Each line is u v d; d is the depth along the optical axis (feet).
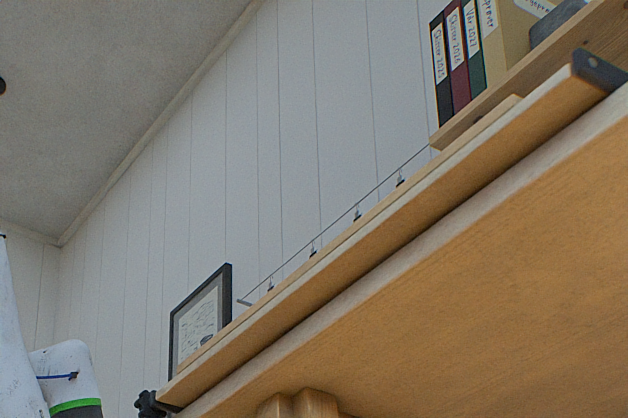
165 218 10.733
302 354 3.564
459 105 5.802
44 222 13.181
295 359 3.597
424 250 3.050
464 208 2.942
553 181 2.735
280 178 8.789
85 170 12.262
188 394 4.085
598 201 2.805
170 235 10.513
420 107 7.279
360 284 3.290
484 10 5.831
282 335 3.663
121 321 11.093
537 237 2.948
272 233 8.668
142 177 11.587
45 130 11.679
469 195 2.957
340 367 3.639
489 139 2.755
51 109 11.383
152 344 10.241
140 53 10.635
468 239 2.961
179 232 10.336
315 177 8.283
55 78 10.976
